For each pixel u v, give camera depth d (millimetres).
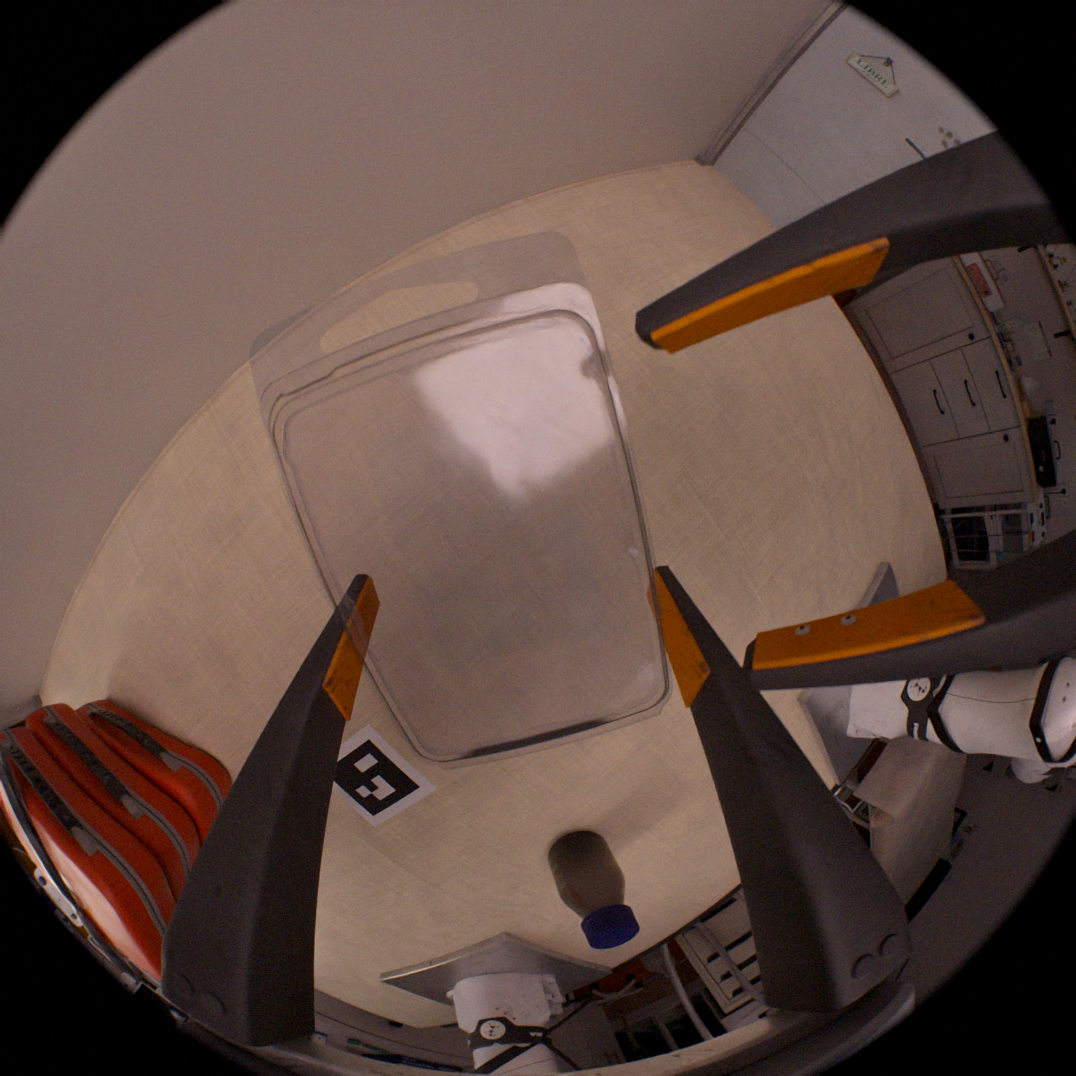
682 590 91
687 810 360
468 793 318
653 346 51
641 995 987
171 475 272
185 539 275
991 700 170
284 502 298
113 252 81
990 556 1123
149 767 187
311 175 162
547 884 327
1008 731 122
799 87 376
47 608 181
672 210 386
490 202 326
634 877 347
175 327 182
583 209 361
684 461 367
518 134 236
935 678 273
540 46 126
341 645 73
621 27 110
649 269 372
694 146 363
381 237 281
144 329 154
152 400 214
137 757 186
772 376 397
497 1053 132
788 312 413
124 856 78
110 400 165
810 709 377
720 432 377
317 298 297
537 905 323
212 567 281
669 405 366
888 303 1093
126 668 247
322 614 302
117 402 174
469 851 314
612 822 343
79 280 69
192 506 278
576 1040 475
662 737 355
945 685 251
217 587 282
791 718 390
